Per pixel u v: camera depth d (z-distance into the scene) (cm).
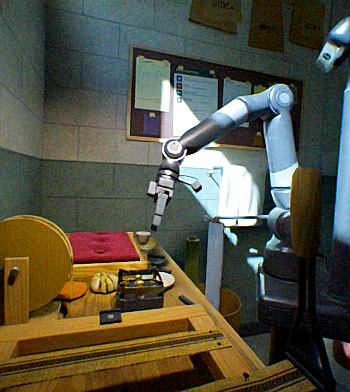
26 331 40.0
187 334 41.1
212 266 120.2
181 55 149.2
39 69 118.7
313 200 29.3
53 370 32.1
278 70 172.4
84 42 133.8
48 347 39.4
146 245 122.6
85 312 60.1
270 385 31.3
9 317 49.8
